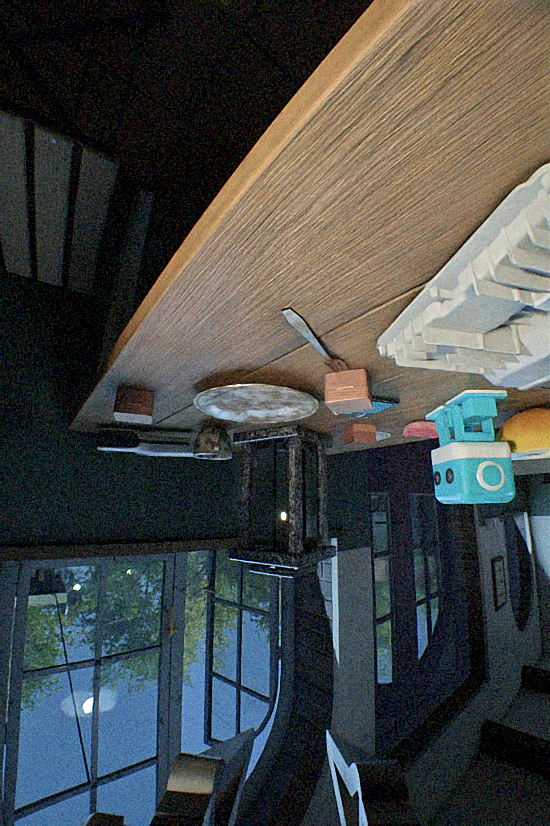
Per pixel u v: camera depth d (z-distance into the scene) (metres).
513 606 3.360
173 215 1.001
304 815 1.015
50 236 0.536
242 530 0.706
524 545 3.551
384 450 2.242
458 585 2.509
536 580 3.461
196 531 0.961
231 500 1.061
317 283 0.241
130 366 0.390
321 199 0.170
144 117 0.706
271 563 0.631
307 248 0.207
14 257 0.579
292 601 1.468
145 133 0.745
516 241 0.167
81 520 0.768
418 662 2.034
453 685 2.154
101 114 0.691
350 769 0.123
